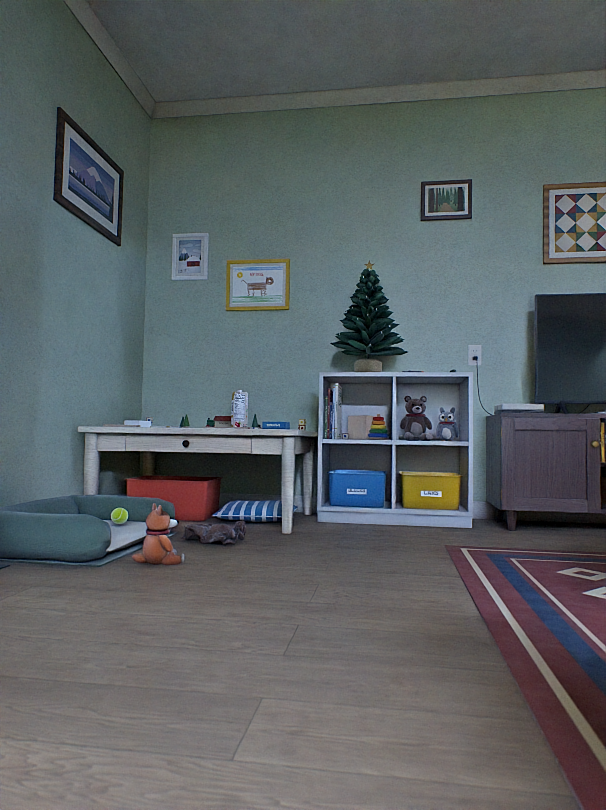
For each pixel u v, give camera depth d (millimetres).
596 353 2859
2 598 1442
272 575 1728
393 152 3259
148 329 3417
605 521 2985
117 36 2875
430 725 835
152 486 2845
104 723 825
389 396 3169
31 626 1235
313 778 700
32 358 2359
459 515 2743
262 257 3338
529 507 2633
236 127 3404
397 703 902
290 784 687
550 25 2749
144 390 3400
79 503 2415
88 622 1267
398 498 3132
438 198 3193
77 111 2680
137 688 940
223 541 2178
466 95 3205
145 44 2928
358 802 655
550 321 2899
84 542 1793
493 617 1334
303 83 3222
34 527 1824
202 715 853
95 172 2816
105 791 668
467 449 2797
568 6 2629
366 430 2984
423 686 966
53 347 2504
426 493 2809
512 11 2664
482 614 1355
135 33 2851
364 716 858
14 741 774
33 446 2371
